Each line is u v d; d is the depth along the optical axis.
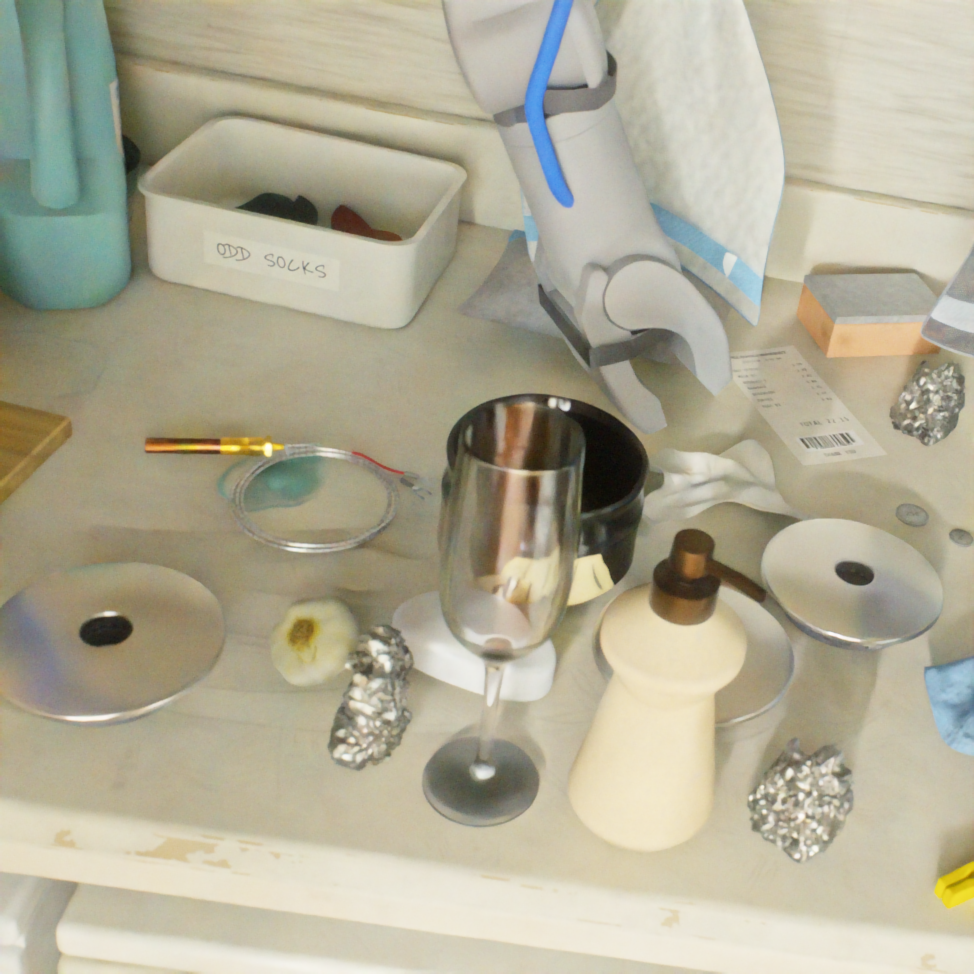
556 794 0.713
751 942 0.673
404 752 0.717
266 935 0.679
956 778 0.773
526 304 1.045
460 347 1.043
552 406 0.863
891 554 0.887
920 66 1.139
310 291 1.028
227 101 1.152
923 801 0.754
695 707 0.651
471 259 1.156
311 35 1.140
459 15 0.700
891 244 1.205
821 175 1.194
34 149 0.913
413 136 1.164
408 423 0.952
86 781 0.667
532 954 0.697
